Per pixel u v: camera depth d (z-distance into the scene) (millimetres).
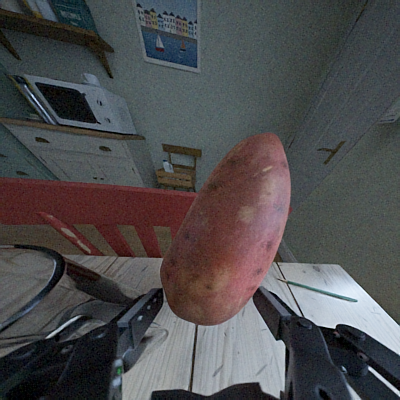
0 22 756
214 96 1075
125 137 1026
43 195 158
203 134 1299
